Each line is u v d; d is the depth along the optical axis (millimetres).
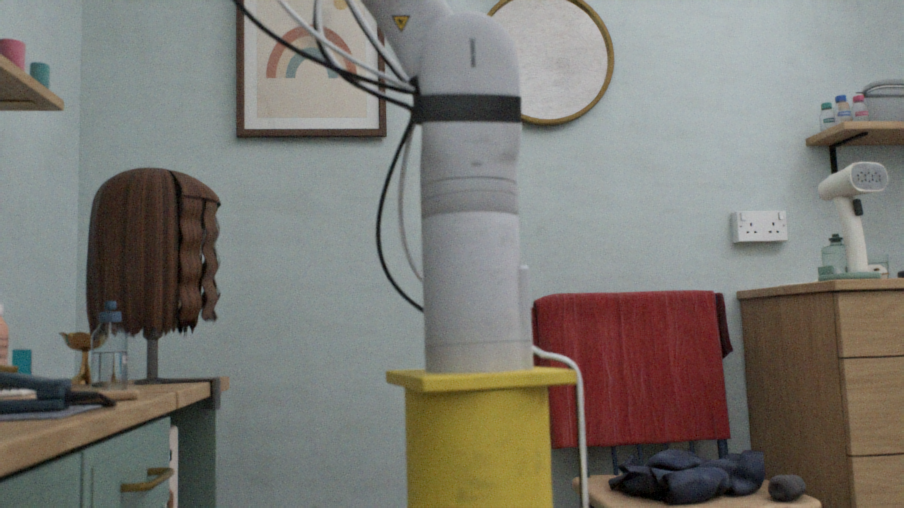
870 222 2122
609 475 1850
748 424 2023
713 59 2126
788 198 2104
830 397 1647
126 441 843
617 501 1576
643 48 2108
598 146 2064
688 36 2126
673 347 1933
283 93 1975
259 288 1930
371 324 1949
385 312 1956
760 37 2149
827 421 1660
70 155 1866
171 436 1204
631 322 1940
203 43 1983
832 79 2157
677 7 2132
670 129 2091
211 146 1956
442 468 608
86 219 1904
